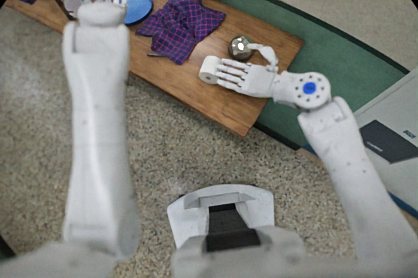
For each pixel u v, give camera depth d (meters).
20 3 0.812
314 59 0.729
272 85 0.492
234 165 1.484
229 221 0.633
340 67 0.689
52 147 1.564
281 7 0.626
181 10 0.680
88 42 0.302
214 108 0.626
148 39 0.703
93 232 0.286
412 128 0.755
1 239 1.353
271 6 0.643
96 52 0.311
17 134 1.606
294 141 1.379
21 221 1.416
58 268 0.189
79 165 0.298
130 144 1.549
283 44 0.680
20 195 1.469
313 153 1.478
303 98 0.428
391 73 0.583
